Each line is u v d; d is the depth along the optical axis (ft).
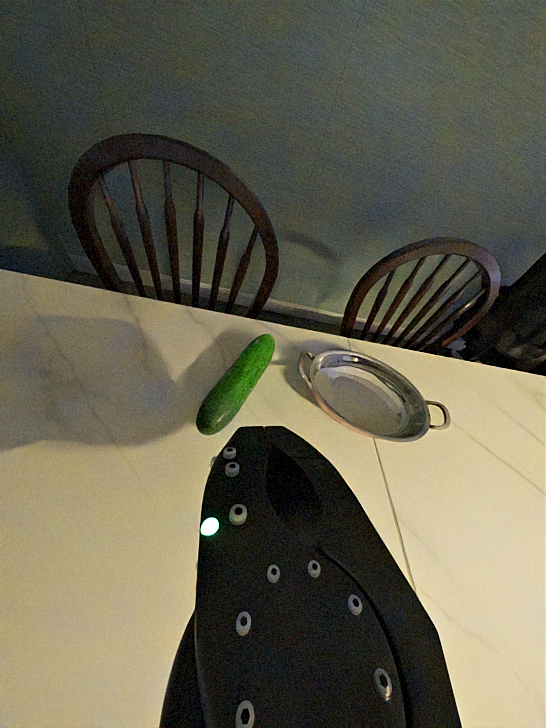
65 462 0.670
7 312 0.882
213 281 1.995
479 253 1.954
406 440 0.918
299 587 0.208
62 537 0.583
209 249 4.646
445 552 0.815
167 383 0.892
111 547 0.596
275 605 0.194
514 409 1.405
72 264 4.885
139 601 0.557
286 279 5.229
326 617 0.192
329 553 0.238
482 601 0.759
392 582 0.223
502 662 0.683
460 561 0.812
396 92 2.997
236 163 3.554
